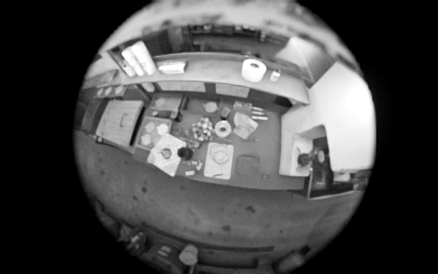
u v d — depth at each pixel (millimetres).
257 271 893
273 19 77
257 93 1847
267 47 2385
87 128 784
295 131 591
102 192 1231
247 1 67
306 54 2493
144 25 86
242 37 2523
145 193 1335
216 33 2427
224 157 741
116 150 1512
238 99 877
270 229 1205
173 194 1364
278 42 2544
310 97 451
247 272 827
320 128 407
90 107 787
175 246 1075
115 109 766
